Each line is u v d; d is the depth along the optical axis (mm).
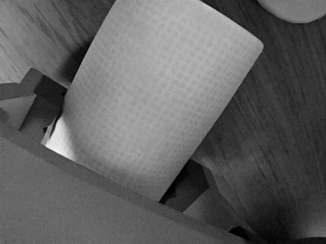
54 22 105
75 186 54
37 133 91
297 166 159
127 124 80
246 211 168
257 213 170
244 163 150
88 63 85
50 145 96
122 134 82
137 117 80
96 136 83
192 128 86
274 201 168
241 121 139
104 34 82
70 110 88
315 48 127
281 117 142
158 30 73
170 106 79
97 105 82
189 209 113
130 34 76
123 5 78
